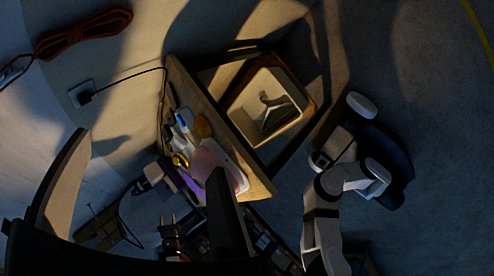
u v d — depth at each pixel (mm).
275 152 1591
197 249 2048
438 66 452
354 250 1545
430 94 554
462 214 512
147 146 1035
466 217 477
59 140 311
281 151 625
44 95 177
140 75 460
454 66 372
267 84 1023
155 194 1471
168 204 1505
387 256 1232
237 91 1222
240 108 1253
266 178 493
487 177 311
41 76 141
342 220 1453
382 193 715
